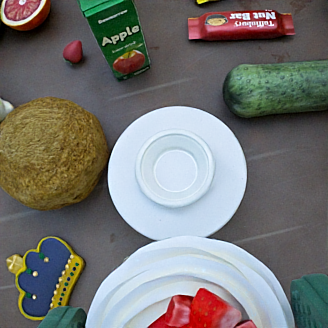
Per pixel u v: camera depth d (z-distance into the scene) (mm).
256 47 361
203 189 218
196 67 364
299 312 88
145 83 367
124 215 236
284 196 316
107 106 366
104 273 320
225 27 350
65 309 96
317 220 306
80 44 369
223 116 345
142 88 366
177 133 231
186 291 84
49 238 327
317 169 318
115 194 241
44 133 259
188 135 229
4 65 402
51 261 320
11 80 394
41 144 257
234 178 233
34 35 408
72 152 268
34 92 384
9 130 264
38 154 257
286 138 330
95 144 289
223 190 232
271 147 330
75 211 340
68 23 405
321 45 352
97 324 87
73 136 268
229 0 382
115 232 329
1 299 326
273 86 295
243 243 310
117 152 250
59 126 263
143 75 370
